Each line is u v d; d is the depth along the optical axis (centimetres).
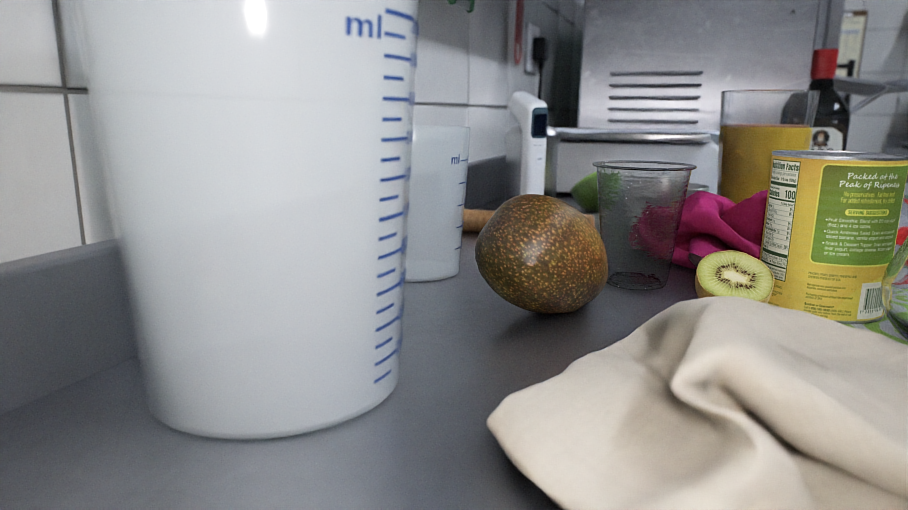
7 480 21.9
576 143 95.8
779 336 27.5
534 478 20.9
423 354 33.7
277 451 23.9
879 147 316.5
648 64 118.1
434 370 31.6
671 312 32.3
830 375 23.2
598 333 37.2
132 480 22.0
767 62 111.3
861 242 37.6
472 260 55.1
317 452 23.9
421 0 69.1
